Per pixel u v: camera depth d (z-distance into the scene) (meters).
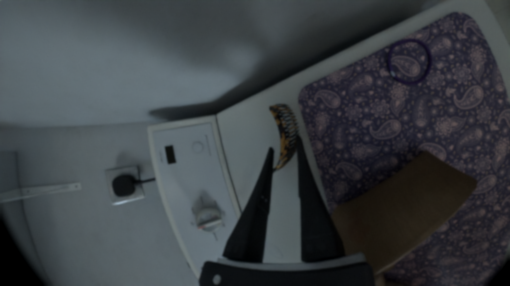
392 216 0.057
